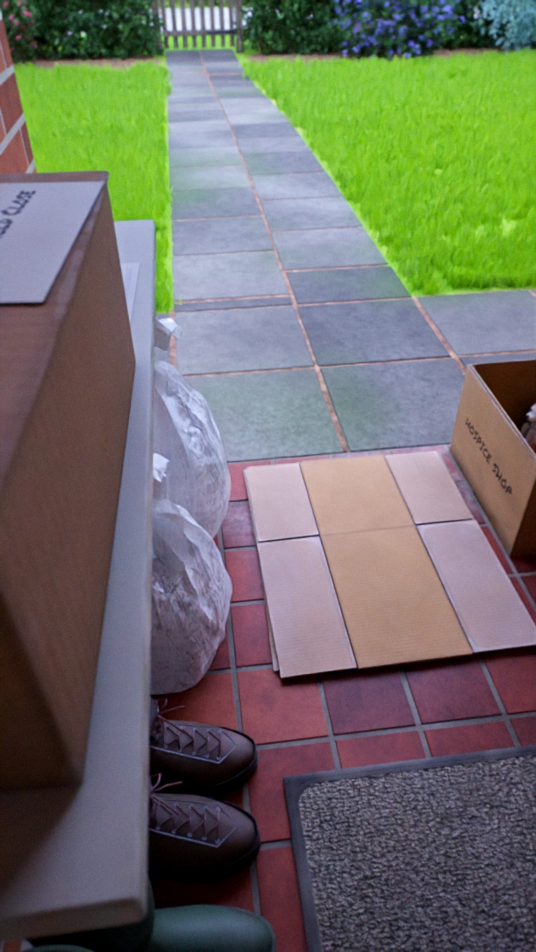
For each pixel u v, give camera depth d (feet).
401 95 17.461
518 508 4.554
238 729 3.779
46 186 1.072
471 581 4.530
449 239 9.399
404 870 3.175
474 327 7.535
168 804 3.126
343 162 12.708
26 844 0.671
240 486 5.415
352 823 3.342
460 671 4.049
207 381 6.696
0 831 0.681
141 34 27.075
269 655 4.152
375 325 7.600
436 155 12.926
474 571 4.602
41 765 0.674
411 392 6.498
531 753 3.614
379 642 4.148
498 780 3.503
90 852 0.665
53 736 0.645
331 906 3.061
